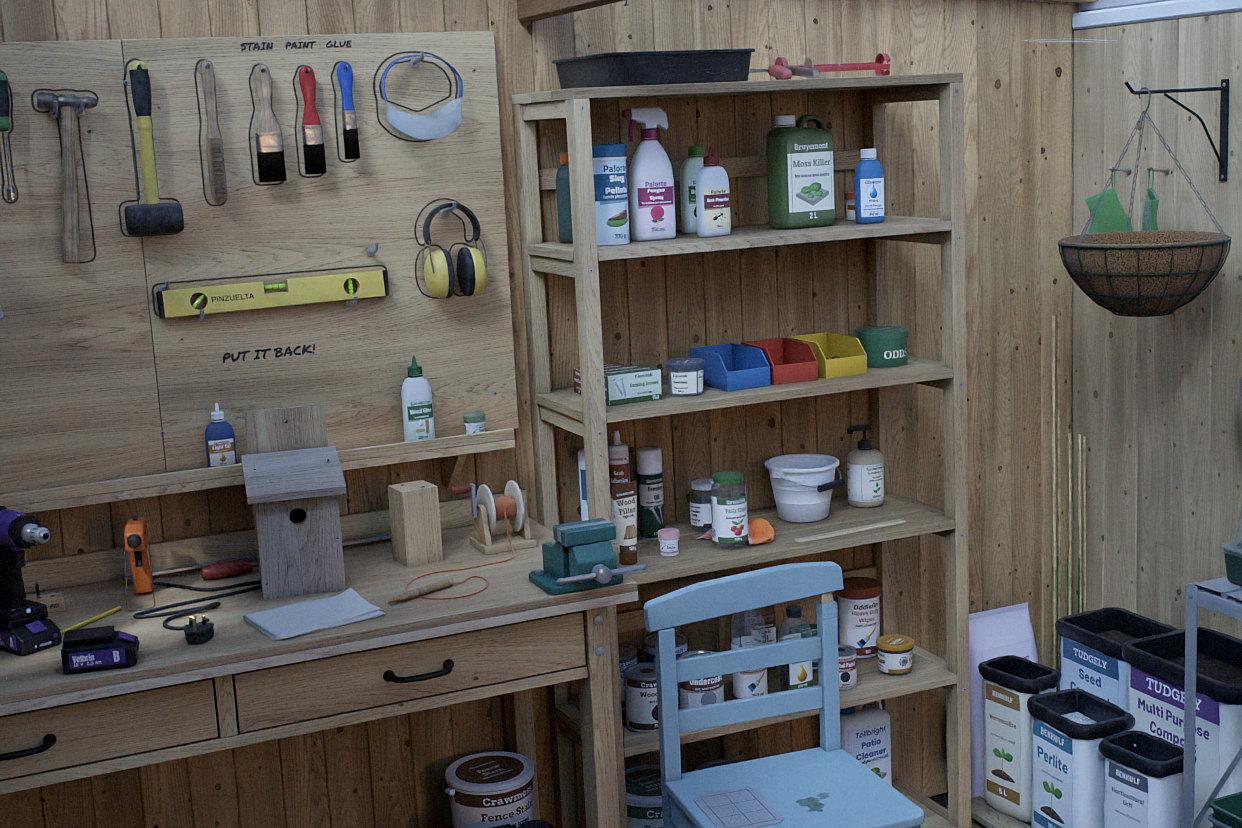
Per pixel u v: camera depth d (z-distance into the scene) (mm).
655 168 3316
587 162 3108
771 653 3251
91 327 3084
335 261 3262
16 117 2974
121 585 3144
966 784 3727
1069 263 3493
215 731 2763
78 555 3151
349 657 2844
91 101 2983
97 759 2686
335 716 2849
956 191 3473
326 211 3239
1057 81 3982
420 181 3311
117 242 3081
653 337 3625
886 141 3803
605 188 3237
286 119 3179
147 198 3036
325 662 2826
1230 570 3128
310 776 3440
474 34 3312
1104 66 3887
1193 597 3145
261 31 3171
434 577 3088
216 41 3102
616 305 3574
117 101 3043
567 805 3654
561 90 3129
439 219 3339
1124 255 3353
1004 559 4134
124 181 3070
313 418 3106
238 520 3294
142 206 3025
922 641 4063
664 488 3693
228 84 3123
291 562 2997
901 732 4078
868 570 3934
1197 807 3473
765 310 3734
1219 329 3637
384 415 3352
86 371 3092
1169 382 3807
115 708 2686
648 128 3317
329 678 2834
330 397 3299
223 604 2978
